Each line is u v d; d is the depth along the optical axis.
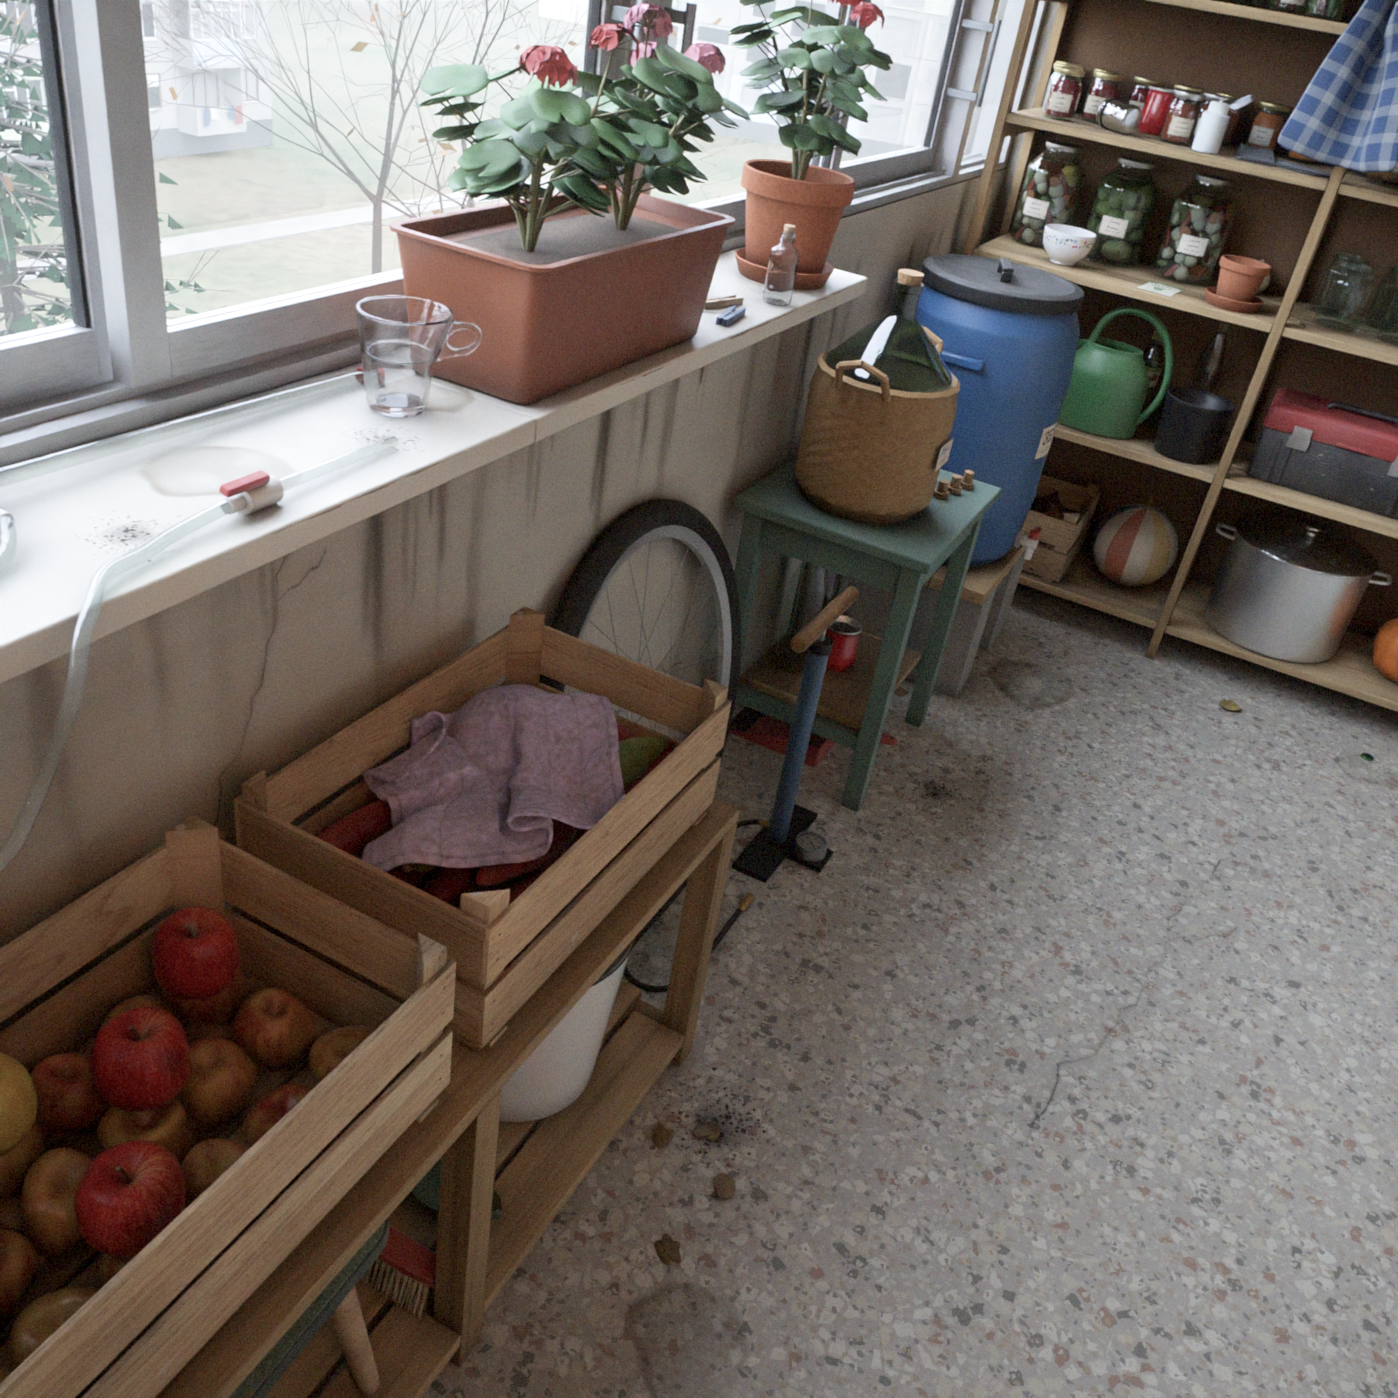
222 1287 0.926
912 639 2.842
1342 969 2.241
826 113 1.715
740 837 2.311
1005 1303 1.582
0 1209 1.000
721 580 2.208
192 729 1.222
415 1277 1.368
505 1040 1.237
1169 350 2.937
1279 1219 1.754
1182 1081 1.952
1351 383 3.027
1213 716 2.969
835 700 2.437
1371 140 2.425
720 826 1.580
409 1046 1.063
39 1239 0.943
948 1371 1.495
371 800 1.441
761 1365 1.468
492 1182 1.285
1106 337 3.244
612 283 1.241
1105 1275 1.638
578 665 1.600
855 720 2.385
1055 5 2.982
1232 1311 1.619
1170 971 2.169
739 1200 1.654
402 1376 1.328
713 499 2.218
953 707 2.826
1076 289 2.592
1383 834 2.639
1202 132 2.663
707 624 2.424
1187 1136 1.859
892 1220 1.662
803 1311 1.533
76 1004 1.121
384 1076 1.041
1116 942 2.213
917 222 2.687
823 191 1.678
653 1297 1.520
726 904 2.148
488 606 1.649
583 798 1.401
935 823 2.438
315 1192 1.005
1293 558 2.943
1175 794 2.653
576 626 1.779
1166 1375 1.531
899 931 2.154
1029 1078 1.911
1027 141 3.093
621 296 1.270
